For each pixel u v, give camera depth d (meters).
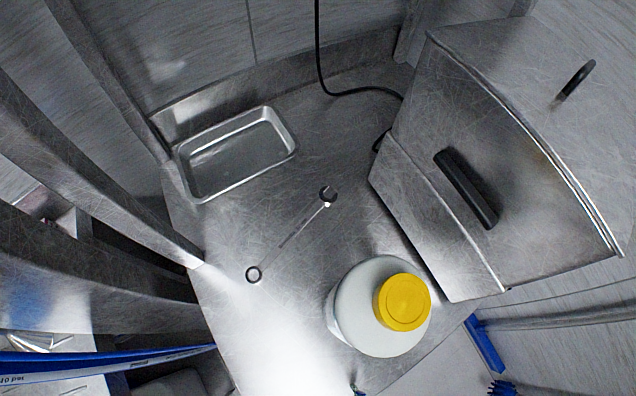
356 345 0.194
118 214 0.202
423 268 0.403
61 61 0.257
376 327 0.186
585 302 0.411
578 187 0.129
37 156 0.112
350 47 0.558
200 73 0.434
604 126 0.161
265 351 0.347
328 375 0.331
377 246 0.422
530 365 0.651
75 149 0.150
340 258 0.413
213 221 0.440
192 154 0.504
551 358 0.548
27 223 0.140
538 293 0.569
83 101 0.328
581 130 0.154
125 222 0.216
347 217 0.445
